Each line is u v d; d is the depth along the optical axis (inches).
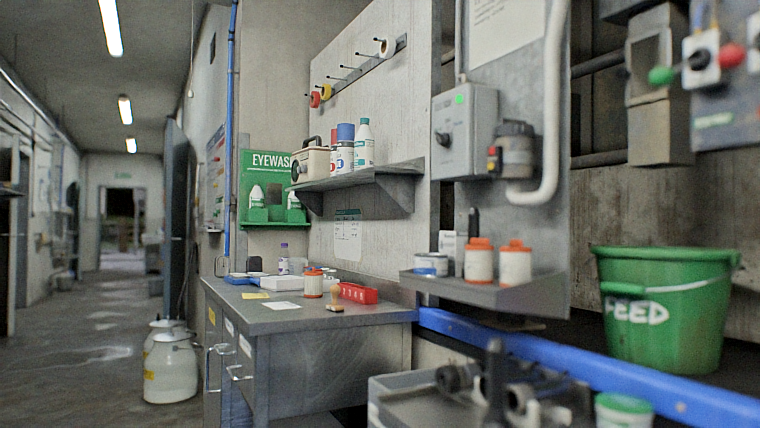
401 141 62.14
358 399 52.13
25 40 180.56
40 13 157.09
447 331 50.27
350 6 102.99
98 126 339.15
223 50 113.98
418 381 46.06
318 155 79.21
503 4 45.67
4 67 194.28
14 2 149.46
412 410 35.09
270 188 94.19
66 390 127.73
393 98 64.41
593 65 58.11
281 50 96.12
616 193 55.69
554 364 37.16
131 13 156.25
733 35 29.78
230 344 61.59
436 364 53.72
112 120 318.84
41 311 240.90
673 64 39.15
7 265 213.06
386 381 44.53
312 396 49.81
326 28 100.47
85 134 370.35
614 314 39.71
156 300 280.07
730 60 24.66
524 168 39.31
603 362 33.67
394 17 64.63
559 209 39.14
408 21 61.12
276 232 95.19
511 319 44.41
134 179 462.42
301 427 60.71
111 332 196.38
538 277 37.21
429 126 56.06
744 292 43.63
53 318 223.64
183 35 173.91
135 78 226.07
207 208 132.54
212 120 130.36
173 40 178.76
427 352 55.46
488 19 47.65
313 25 99.20
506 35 45.20
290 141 96.70
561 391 33.46
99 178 449.38
